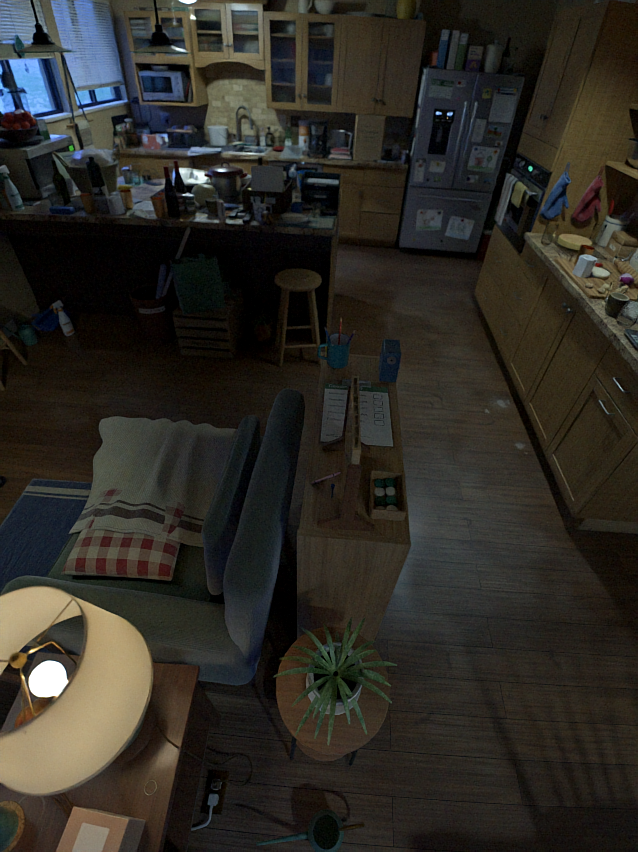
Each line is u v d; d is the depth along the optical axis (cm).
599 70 214.3
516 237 297.6
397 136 459.4
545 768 136.1
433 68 364.9
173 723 95.8
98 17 379.4
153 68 400.7
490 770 135.5
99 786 86.1
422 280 428.2
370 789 130.9
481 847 120.8
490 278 346.3
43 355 301.3
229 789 129.2
